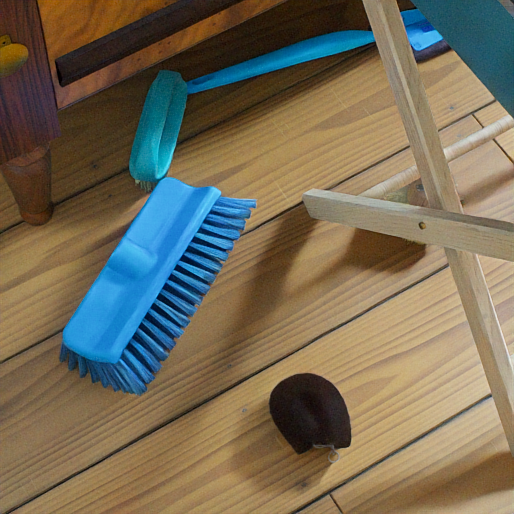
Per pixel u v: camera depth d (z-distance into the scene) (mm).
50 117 1446
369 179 1655
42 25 1332
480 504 1453
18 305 1573
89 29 1376
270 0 1509
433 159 1316
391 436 1492
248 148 1678
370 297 1576
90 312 1496
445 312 1566
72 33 1366
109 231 1621
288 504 1454
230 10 1483
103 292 1508
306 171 1661
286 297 1576
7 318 1564
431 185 1335
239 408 1509
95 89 1460
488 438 1490
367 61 1743
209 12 1455
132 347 1479
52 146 1681
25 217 1612
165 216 1559
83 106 1710
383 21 1262
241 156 1672
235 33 1766
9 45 1316
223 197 1563
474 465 1475
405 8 1785
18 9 1286
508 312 1566
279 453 1482
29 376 1529
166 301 1510
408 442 1489
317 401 1472
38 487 1465
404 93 1292
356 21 1775
